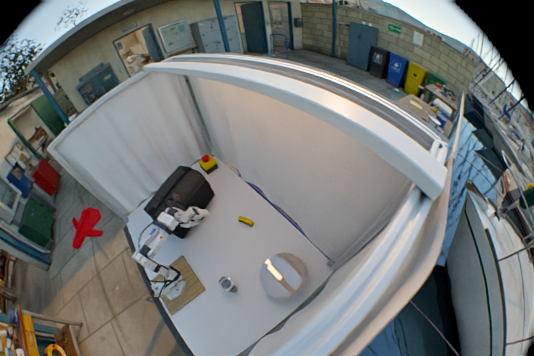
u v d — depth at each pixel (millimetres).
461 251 1219
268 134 469
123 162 687
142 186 842
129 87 480
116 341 1331
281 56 4134
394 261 86
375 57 2664
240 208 789
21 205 1505
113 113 511
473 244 972
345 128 130
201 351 556
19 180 1422
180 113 704
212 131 807
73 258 1855
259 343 476
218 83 454
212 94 549
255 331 570
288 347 77
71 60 1533
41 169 2141
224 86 448
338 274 492
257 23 3438
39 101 2245
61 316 1485
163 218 501
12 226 1238
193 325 602
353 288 84
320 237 599
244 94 427
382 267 90
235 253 705
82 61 1767
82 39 1231
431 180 88
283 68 236
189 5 2058
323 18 2955
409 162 98
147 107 591
